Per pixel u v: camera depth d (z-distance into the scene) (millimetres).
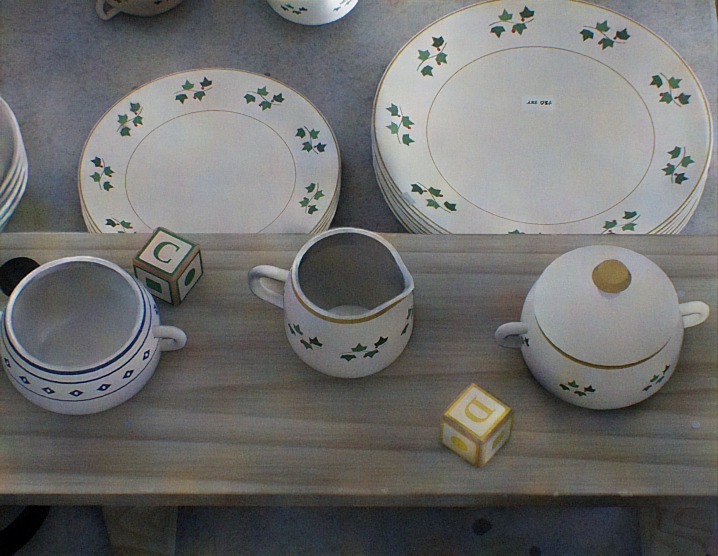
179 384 1190
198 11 1553
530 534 1282
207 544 1280
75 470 1156
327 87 1506
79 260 1169
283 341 1207
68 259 1169
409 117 1430
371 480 1150
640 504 1154
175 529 1279
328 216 1398
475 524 1287
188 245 1208
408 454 1160
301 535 1283
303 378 1191
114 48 1531
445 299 1224
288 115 1444
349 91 1504
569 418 1173
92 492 1148
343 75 1513
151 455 1161
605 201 1391
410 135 1421
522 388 1186
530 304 1157
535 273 1235
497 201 1392
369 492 1146
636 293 1132
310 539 1282
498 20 1480
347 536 1283
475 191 1398
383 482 1149
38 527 1284
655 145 1419
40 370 1128
